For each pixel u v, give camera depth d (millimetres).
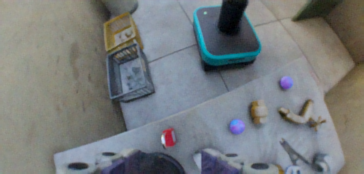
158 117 904
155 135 284
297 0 1211
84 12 757
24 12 266
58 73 428
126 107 944
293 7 1166
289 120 264
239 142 264
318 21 1086
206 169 68
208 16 853
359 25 683
